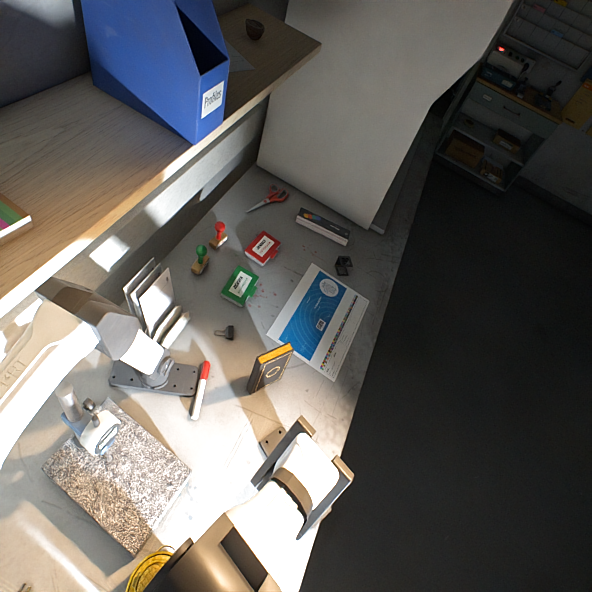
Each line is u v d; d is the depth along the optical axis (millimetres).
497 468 2030
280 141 1340
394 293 2572
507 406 2291
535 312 2887
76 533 681
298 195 1418
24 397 397
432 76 1023
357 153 1245
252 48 838
